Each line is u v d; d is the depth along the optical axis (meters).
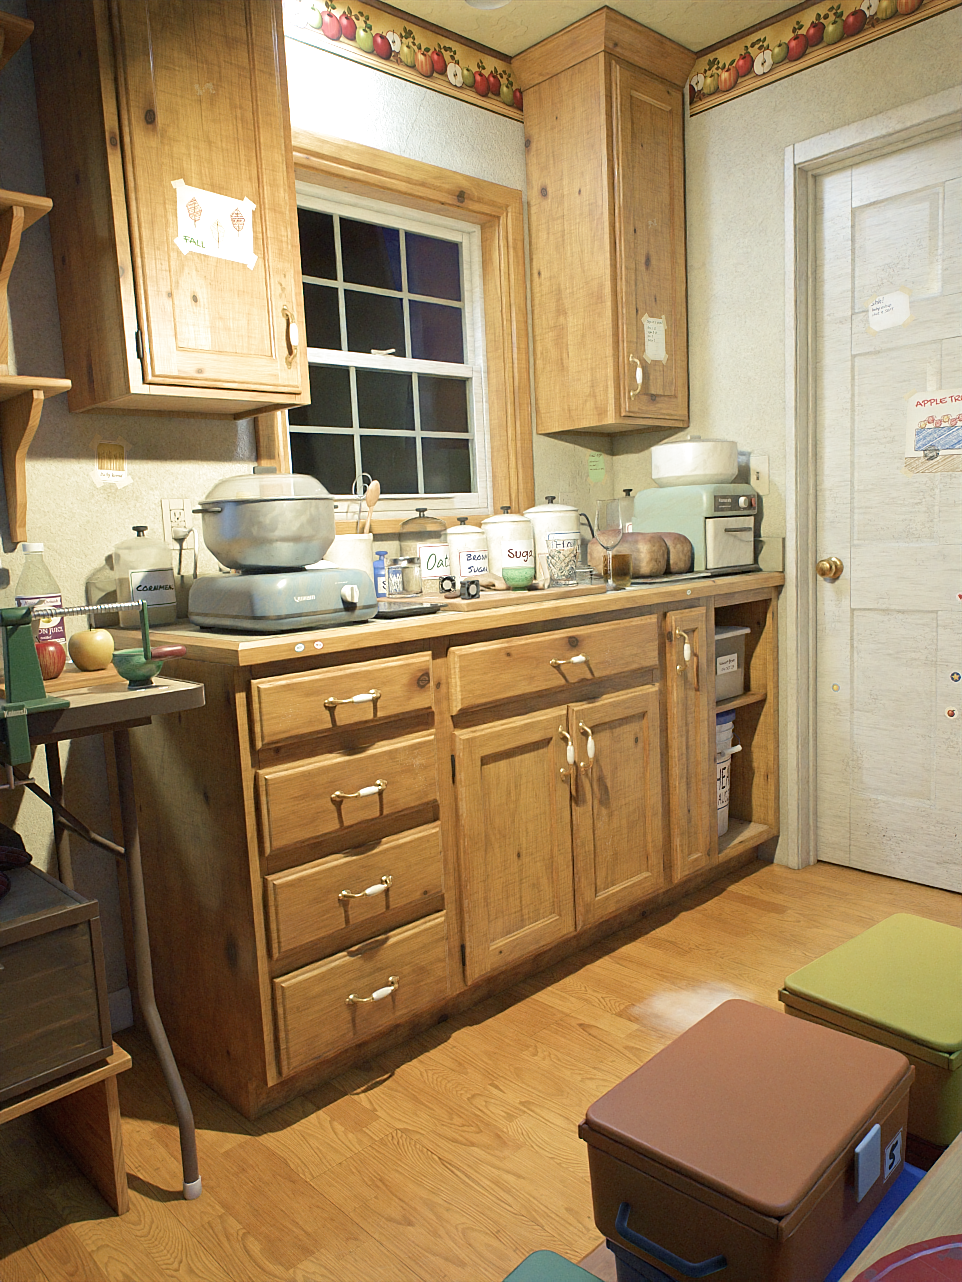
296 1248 1.466
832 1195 0.663
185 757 1.801
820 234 2.710
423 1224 1.503
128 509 2.101
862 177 2.606
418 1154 1.672
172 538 2.173
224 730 1.673
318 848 1.765
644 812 2.437
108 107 1.717
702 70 2.820
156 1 1.753
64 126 1.839
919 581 2.630
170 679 1.611
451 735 1.974
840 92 2.538
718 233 2.848
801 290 2.702
